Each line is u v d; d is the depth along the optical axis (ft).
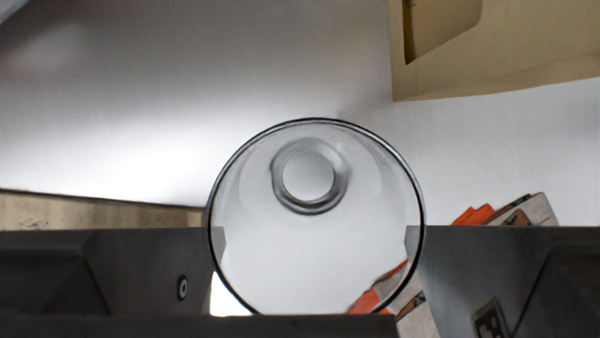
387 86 0.917
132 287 0.263
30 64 0.890
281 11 0.887
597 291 0.182
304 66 0.905
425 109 0.927
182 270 0.363
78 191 0.934
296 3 0.885
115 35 0.885
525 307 0.230
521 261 0.232
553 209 0.970
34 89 0.898
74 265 0.203
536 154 0.949
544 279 0.211
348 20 0.893
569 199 0.967
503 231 0.254
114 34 0.885
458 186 0.956
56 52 0.887
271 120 0.921
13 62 0.888
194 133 0.921
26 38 0.881
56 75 0.895
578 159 0.953
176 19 0.883
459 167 0.949
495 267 0.266
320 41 0.898
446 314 0.366
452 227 0.348
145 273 0.284
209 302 0.983
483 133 0.938
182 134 0.921
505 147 0.945
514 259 0.241
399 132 0.933
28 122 0.908
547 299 0.209
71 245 0.208
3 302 0.181
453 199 0.960
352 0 0.887
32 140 0.914
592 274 0.192
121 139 0.919
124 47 0.889
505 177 0.955
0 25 0.876
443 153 0.943
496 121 0.935
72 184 0.932
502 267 0.256
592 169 0.958
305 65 0.905
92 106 0.907
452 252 0.349
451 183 0.954
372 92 0.918
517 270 0.237
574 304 0.187
